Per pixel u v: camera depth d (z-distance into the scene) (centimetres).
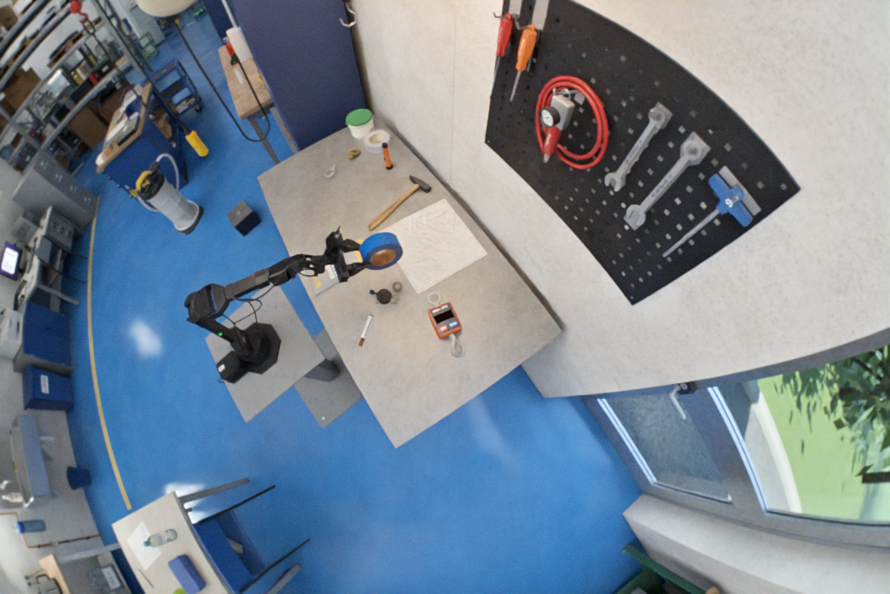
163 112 268.4
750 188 28.5
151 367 191.3
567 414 178.4
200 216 237.7
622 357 86.5
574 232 76.2
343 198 126.8
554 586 138.2
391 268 114.9
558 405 180.6
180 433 174.4
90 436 165.7
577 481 163.4
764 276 33.0
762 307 35.3
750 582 44.2
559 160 65.6
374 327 107.5
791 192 22.1
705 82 26.4
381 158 134.1
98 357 193.3
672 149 38.2
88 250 239.8
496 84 66.1
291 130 134.2
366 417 181.4
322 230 121.6
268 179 133.3
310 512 160.1
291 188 130.3
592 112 48.5
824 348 23.5
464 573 145.7
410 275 113.7
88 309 211.5
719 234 37.9
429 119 111.0
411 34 80.8
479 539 153.9
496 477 167.3
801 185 20.5
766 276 32.6
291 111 124.7
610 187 56.5
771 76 16.5
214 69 356.1
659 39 28.0
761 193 27.0
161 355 194.9
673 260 50.8
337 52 110.6
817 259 21.9
